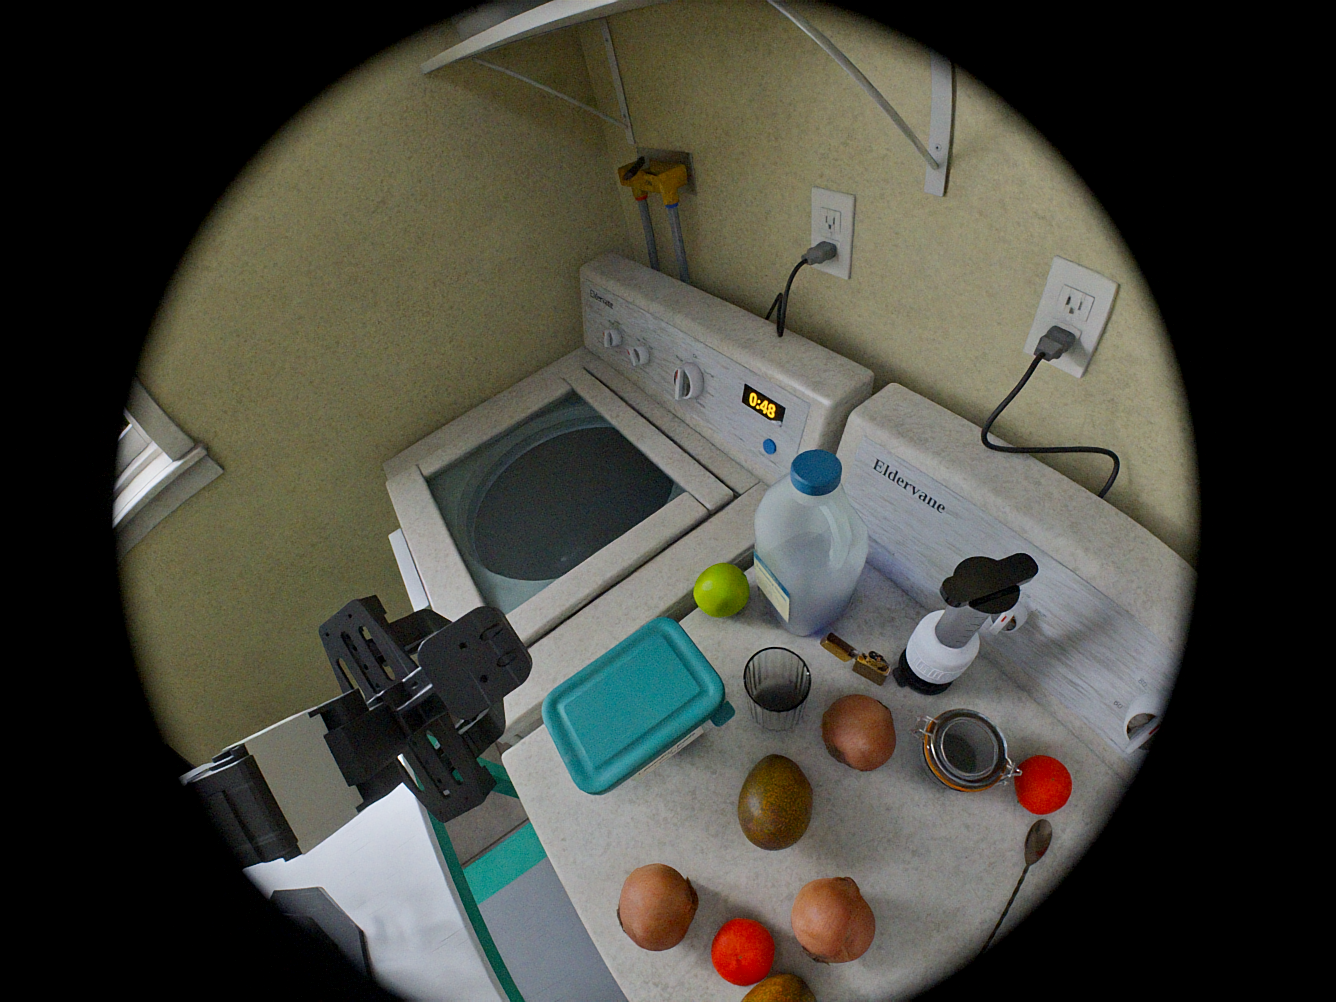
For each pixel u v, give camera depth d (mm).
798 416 625
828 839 442
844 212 564
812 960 380
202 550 878
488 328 990
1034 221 391
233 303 689
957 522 487
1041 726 454
